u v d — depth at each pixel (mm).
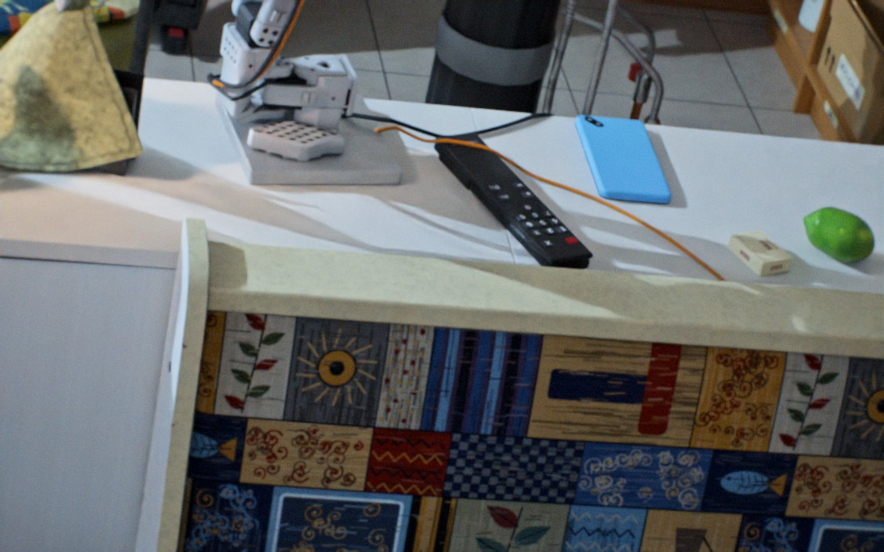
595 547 2187
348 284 2059
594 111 4167
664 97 4260
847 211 2281
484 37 3563
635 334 2104
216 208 2162
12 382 2144
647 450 2156
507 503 2153
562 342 2105
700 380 2140
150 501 2160
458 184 2278
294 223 2165
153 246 2091
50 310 2108
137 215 2128
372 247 2156
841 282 2258
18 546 2249
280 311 2037
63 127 2157
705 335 2116
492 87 3606
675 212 2310
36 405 2162
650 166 2358
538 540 2174
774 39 4515
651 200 2314
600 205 2294
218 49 4101
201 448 2084
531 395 2115
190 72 4015
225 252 2065
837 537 2229
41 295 2098
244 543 2126
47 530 2243
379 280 2073
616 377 2124
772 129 4234
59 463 2202
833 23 4173
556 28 4411
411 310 2056
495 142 2359
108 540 2260
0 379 2141
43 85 2133
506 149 2352
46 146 2167
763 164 2424
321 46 4180
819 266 2275
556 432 2133
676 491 2179
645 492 2173
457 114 2393
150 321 2129
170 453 2053
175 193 2170
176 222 2130
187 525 2113
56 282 2092
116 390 2165
